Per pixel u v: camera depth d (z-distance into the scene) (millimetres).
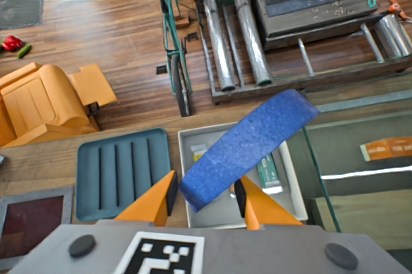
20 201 397
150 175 373
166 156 383
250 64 1519
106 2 1922
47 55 1809
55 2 2001
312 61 1460
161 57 1646
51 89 1242
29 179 413
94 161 403
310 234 51
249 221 92
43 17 1958
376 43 1437
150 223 74
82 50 1779
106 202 375
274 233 51
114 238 50
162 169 380
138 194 371
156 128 395
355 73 1271
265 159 346
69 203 383
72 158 416
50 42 1852
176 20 1688
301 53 1492
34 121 1199
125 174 386
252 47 1359
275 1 1440
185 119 410
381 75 1363
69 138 431
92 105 1589
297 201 317
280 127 93
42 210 386
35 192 399
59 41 1843
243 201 100
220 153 97
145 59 1661
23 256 365
